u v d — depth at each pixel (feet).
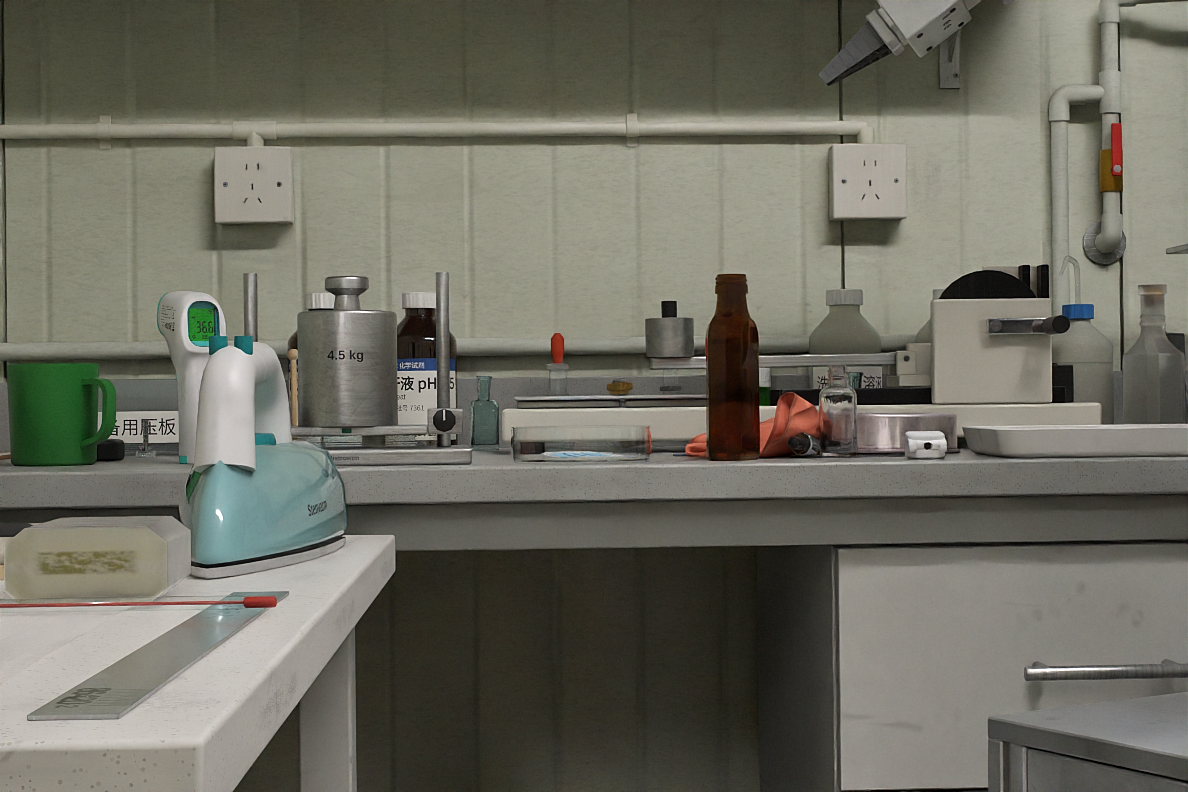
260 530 3.838
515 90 7.178
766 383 6.767
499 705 7.159
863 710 5.215
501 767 7.157
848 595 5.216
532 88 7.181
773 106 7.223
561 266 7.181
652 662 7.187
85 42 7.105
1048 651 5.240
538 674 7.166
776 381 7.097
